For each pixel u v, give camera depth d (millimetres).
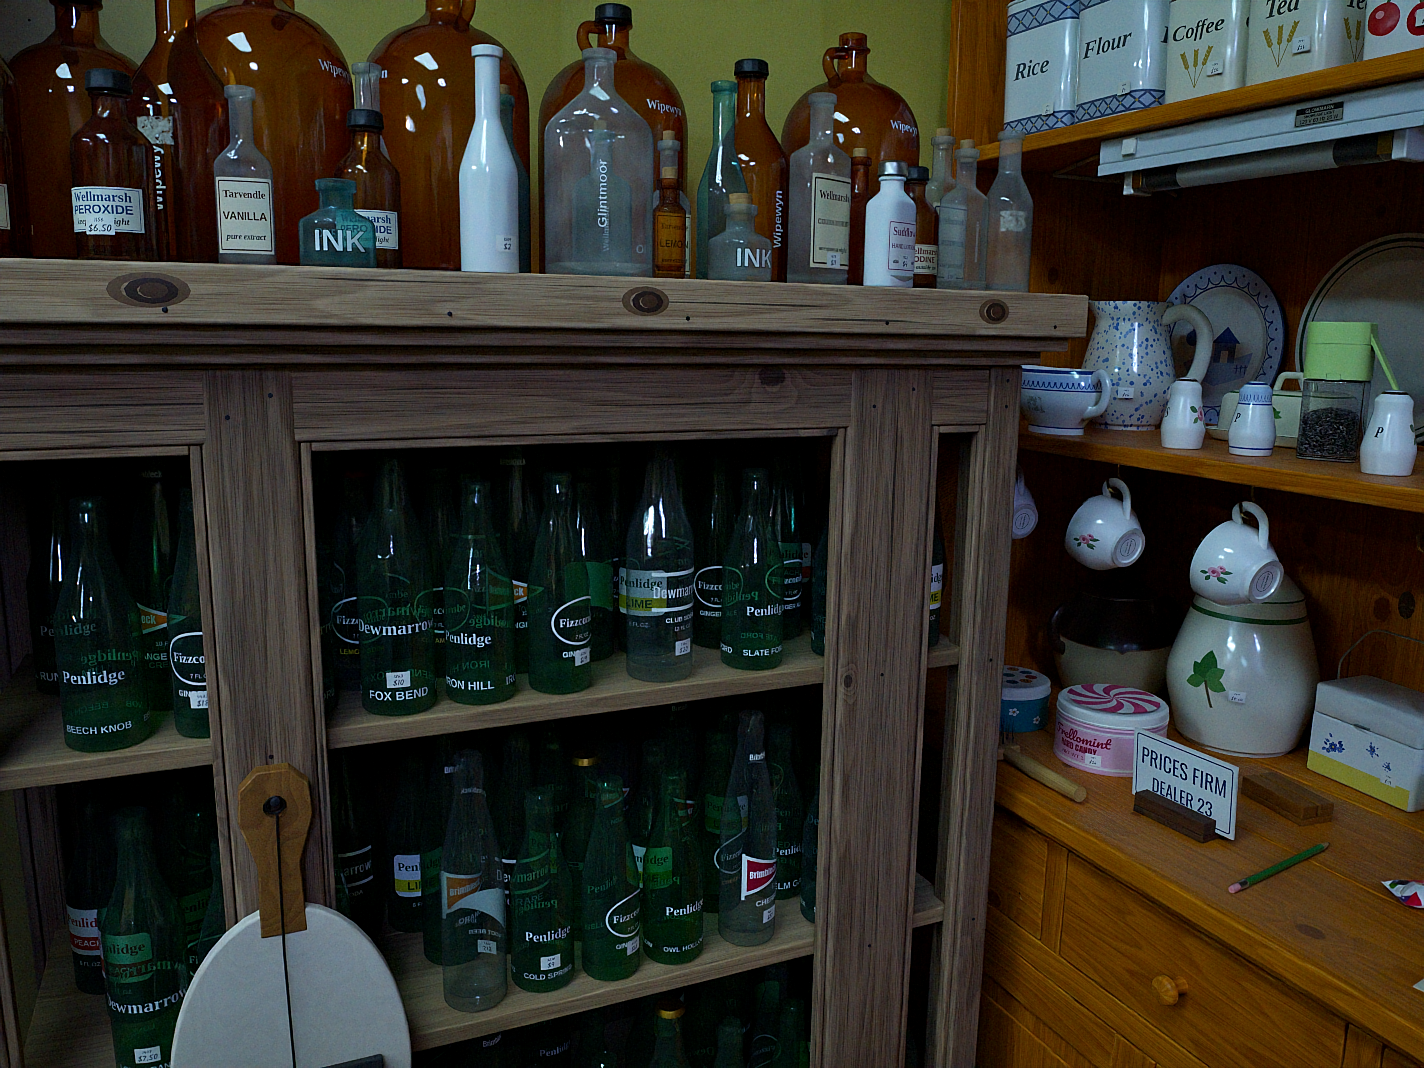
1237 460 1083
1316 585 1398
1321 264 1363
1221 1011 1001
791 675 1070
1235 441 1133
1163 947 1063
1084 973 1169
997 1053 1321
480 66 858
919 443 1062
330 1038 891
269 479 820
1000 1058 1316
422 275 800
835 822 1099
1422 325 1239
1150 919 1077
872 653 1080
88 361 745
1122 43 1173
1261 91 1004
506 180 867
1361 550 1338
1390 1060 847
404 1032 917
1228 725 1321
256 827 840
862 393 1025
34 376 745
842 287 949
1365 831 1132
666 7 1296
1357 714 1228
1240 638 1309
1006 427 1102
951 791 1175
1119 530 1251
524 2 1227
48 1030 956
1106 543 1254
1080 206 1523
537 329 856
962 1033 1221
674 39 1306
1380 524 1313
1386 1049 850
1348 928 942
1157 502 1636
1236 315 1475
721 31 1329
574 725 1375
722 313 906
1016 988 1277
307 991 877
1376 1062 859
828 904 1118
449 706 951
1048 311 1047
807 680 1079
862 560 1057
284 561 834
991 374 1085
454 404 870
